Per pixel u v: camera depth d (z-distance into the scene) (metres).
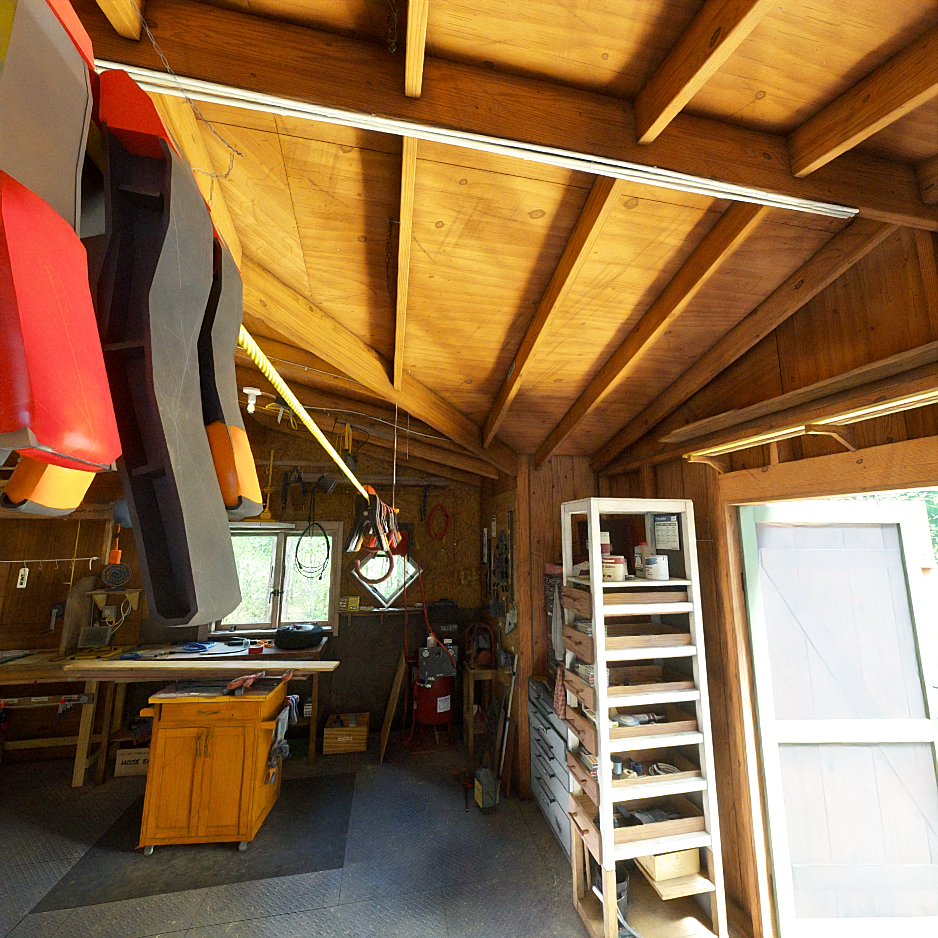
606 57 1.006
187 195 0.151
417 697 3.669
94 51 0.858
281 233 1.452
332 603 3.959
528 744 2.937
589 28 0.938
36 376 0.084
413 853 2.394
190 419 0.142
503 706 3.265
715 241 1.485
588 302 1.818
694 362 2.261
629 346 2.005
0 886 2.163
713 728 2.210
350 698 3.866
